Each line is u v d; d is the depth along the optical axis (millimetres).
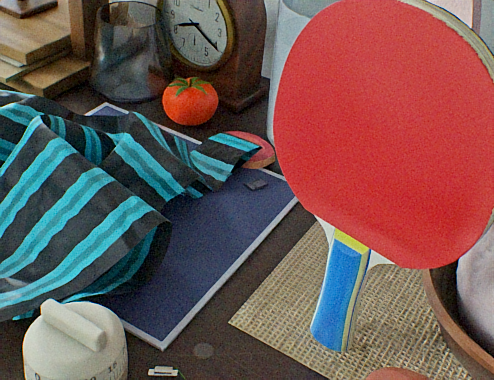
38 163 519
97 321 425
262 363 471
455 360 487
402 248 403
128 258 532
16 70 721
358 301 458
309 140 418
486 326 454
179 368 462
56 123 573
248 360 472
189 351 474
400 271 556
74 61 761
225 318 501
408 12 335
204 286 520
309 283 536
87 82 762
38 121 533
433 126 353
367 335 498
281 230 587
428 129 355
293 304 516
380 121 375
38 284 482
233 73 716
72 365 399
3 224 520
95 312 430
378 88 366
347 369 472
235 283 530
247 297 520
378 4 345
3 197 525
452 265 536
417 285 545
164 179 548
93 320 425
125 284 500
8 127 600
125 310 494
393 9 340
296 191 446
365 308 520
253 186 624
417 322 513
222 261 544
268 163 660
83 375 401
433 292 471
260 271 544
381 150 383
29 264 500
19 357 458
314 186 432
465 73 328
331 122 400
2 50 729
